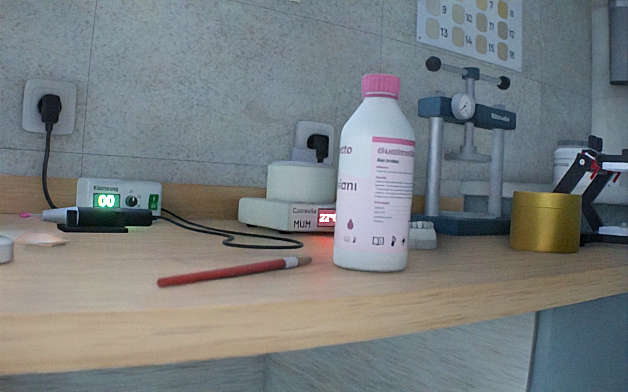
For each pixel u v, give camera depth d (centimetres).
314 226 76.3
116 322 27.5
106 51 86.4
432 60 94.0
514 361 54.8
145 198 75.9
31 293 29.1
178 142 94.1
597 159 82.2
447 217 92.6
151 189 76.4
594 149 82.1
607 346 58.6
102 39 85.9
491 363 57.3
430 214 94.9
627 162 78.5
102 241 54.9
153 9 90.4
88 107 85.3
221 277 39.0
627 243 77.6
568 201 67.8
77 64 84.0
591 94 165.6
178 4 92.7
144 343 28.4
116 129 88.1
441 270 49.3
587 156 77.6
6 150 78.6
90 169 86.0
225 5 97.6
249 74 100.8
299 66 106.5
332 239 72.7
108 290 32.1
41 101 79.2
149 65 90.6
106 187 72.9
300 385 90.2
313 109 108.6
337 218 48.5
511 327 55.5
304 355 89.5
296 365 91.5
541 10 149.7
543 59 150.3
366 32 115.1
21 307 25.9
